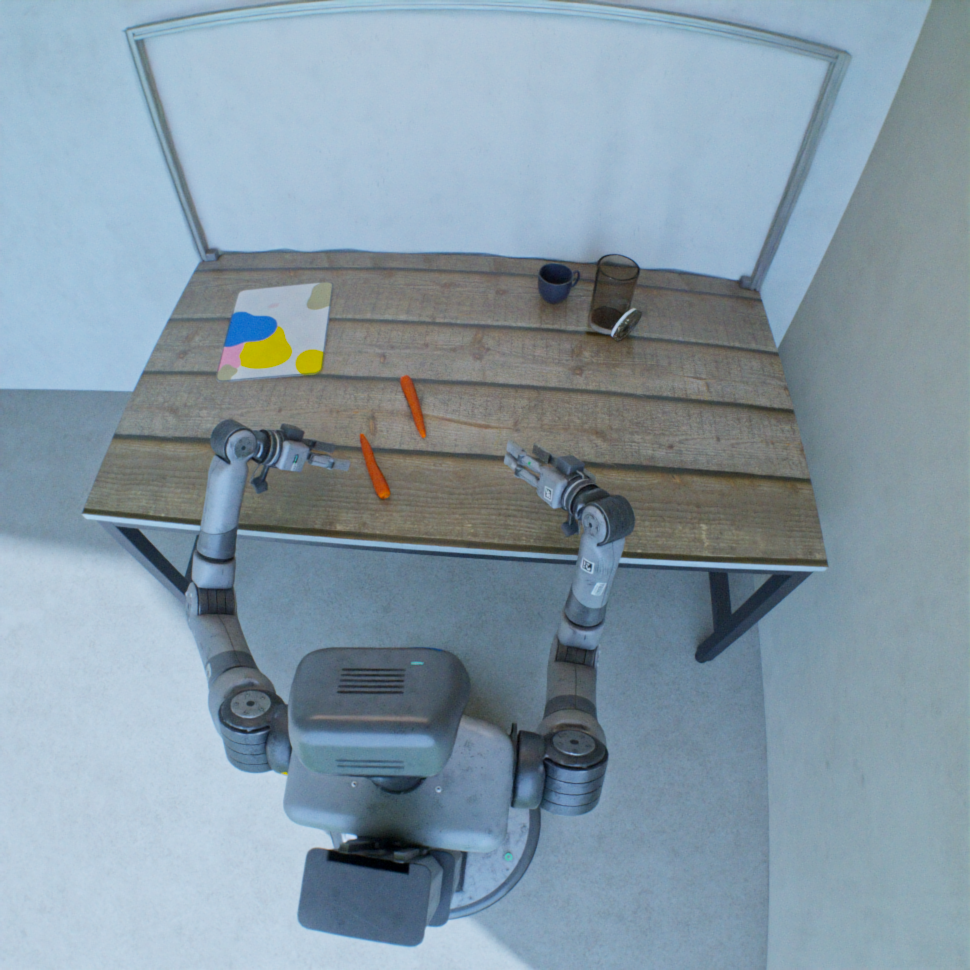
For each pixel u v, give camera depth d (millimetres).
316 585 1978
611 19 1047
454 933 1447
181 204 1489
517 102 1270
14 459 2207
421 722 530
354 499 1264
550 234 1603
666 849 1571
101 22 1083
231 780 1642
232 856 1524
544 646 1892
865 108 1173
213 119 1308
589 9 1037
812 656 1528
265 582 1977
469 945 1430
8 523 2051
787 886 1391
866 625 1282
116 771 1621
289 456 1080
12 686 1725
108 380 2332
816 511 1271
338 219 1597
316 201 1540
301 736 523
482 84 1241
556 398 1410
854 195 1377
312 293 1581
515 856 1348
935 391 1077
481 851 694
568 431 1363
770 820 1589
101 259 1768
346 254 1672
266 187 1504
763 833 1582
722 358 1494
